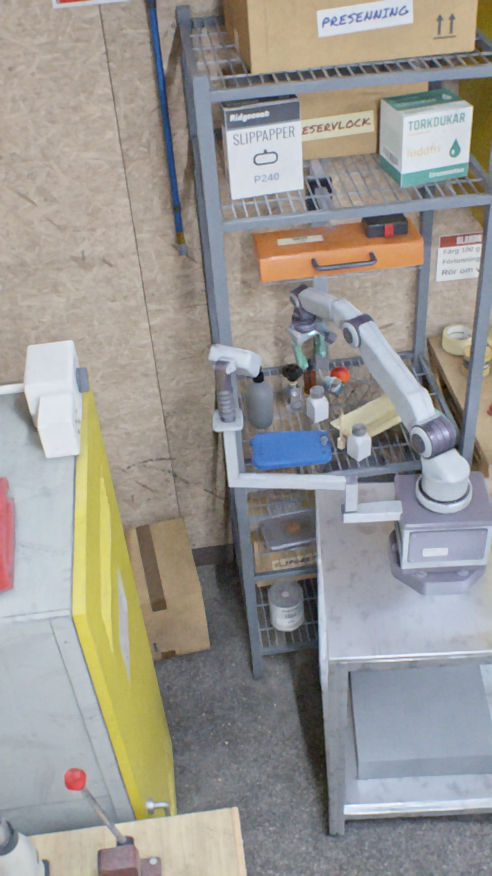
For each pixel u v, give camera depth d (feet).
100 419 9.347
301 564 9.955
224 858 5.294
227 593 10.635
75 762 5.260
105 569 5.501
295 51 5.783
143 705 6.628
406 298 8.880
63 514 4.937
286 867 8.150
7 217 7.800
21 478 5.176
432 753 8.037
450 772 8.181
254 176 6.443
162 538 10.004
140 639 7.094
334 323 6.958
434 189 8.035
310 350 9.134
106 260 8.194
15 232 7.900
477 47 6.976
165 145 7.423
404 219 7.222
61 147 7.467
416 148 6.356
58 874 5.267
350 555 7.223
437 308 9.004
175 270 8.353
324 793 8.679
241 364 5.928
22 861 4.876
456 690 8.515
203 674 9.799
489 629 6.600
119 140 7.495
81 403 5.631
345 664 6.537
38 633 4.462
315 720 9.294
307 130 6.807
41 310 8.436
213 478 10.080
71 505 4.986
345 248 7.158
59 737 5.074
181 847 5.359
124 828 5.468
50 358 5.486
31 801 5.484
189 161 7.694
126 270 8.286
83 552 4.744
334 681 6.674
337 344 9.130
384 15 5.731
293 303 7.380
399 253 7.215
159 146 7.574
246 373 6.020
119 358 8.896
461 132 6.383
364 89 6.652
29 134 7.359
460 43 5.936
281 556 9.821
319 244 7.219
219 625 10.288
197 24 6.907
